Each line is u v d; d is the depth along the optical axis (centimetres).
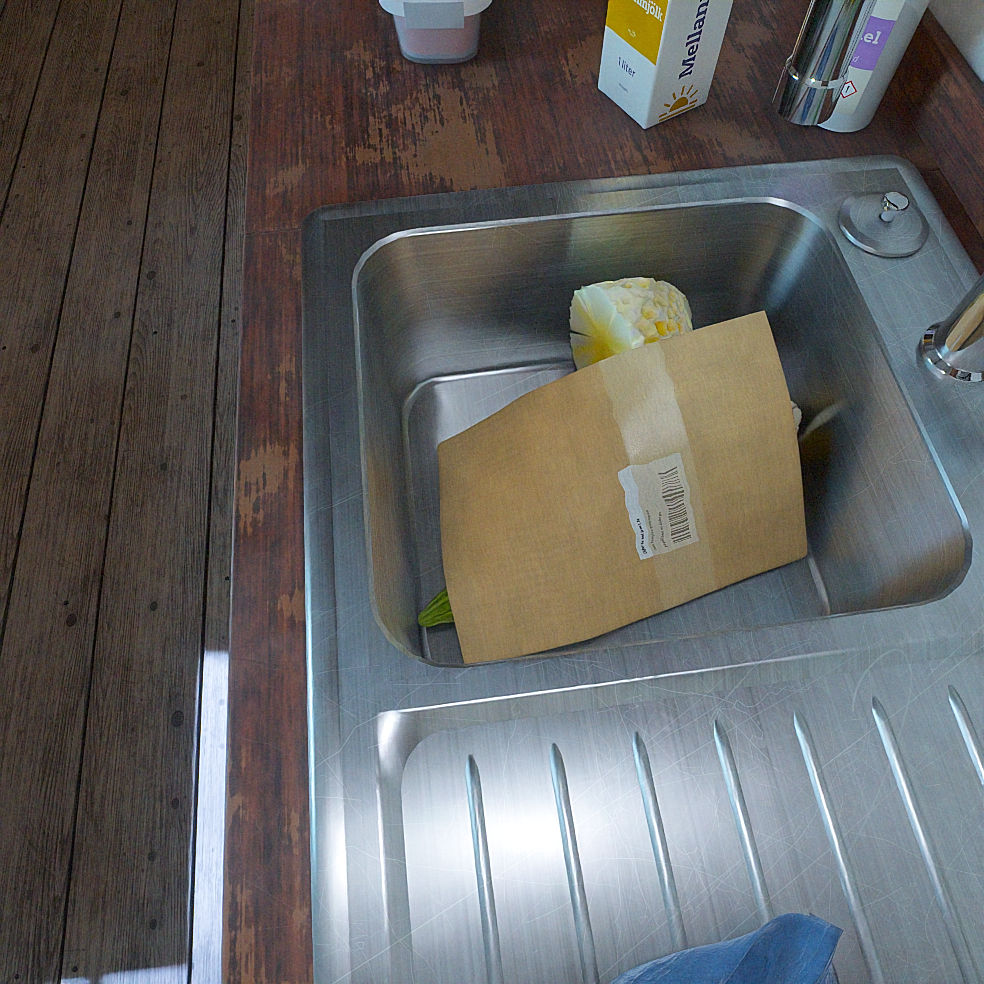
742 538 59.1
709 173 58.3
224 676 130.4
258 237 56.0
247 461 47.0
